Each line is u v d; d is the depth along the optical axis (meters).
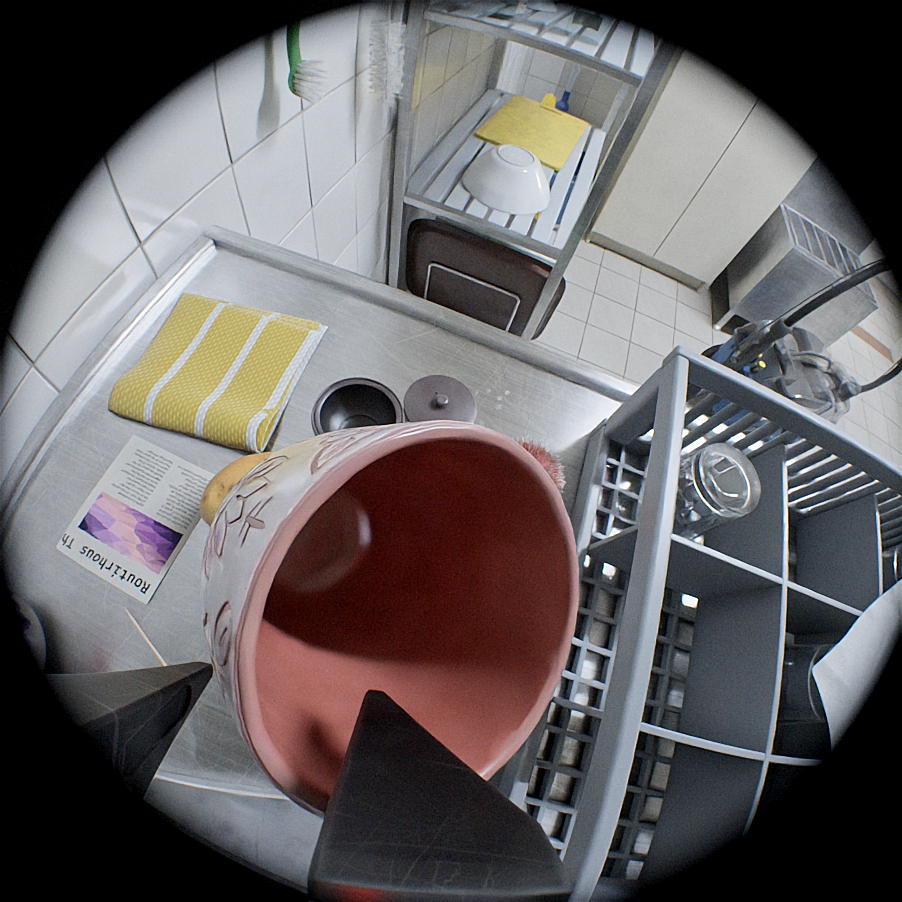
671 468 0.241
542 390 0.422
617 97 1.114
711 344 1.808
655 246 1.804
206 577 0.077
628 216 1.730
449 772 0.056
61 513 0.289
